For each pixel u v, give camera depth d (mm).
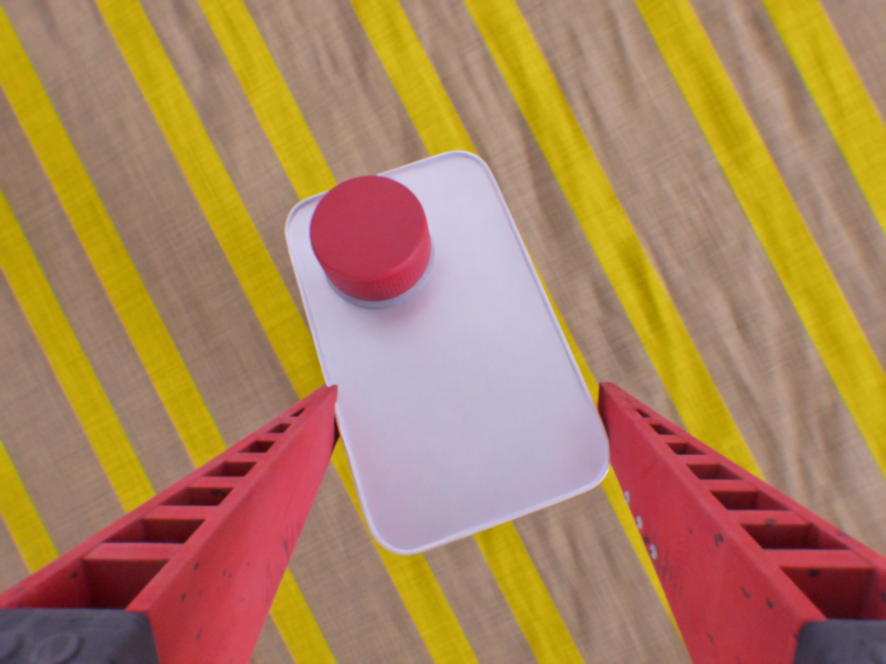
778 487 350
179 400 394
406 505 142
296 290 380
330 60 370
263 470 99
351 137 371
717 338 350
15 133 399
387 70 366
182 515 84
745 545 74
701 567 86
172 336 392
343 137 372
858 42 333
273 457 104
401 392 152
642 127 350
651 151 350
